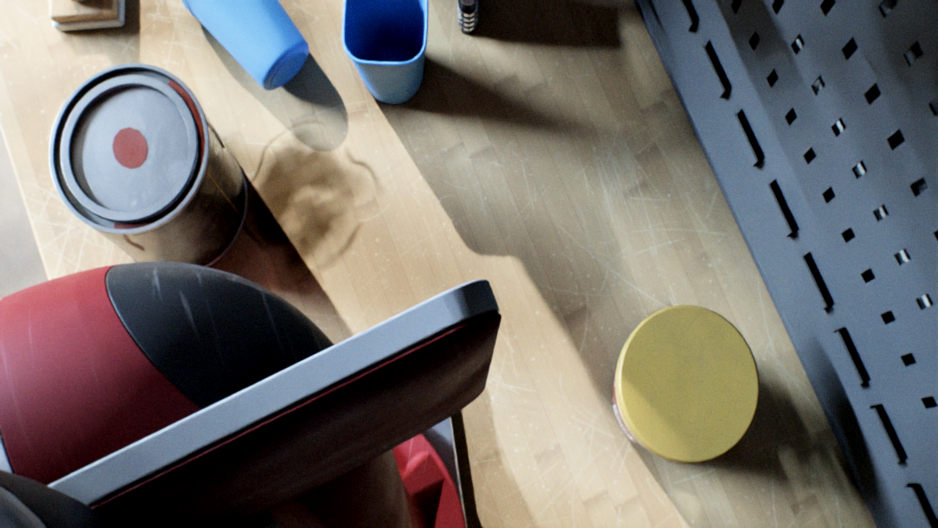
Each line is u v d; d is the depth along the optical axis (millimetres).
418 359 216
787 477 772
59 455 384
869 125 560
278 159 821
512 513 766
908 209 554
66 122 695
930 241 544
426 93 833
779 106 658
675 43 792
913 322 594
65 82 836
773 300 793
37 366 393
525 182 818
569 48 841
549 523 765
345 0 742
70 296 414
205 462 211
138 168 686
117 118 693
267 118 829
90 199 681
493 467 773
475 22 822
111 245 808
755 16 644
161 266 436
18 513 163
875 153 565
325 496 452
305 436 220
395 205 814
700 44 746
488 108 831
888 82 527
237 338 422
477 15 815
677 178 819
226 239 788
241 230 810
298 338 446
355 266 805
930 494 656
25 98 833
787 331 789
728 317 796
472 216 813
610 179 819
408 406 248
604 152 823
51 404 387
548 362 789
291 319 450
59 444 384
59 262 805
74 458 385
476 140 825
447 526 740
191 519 246
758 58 662
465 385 280
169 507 218
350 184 817
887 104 535
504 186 818
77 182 684
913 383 622
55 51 841
